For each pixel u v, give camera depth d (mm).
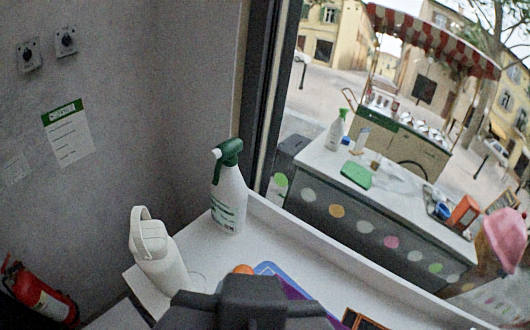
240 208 430
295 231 477
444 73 8818
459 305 811
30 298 260
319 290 387
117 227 752
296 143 2086
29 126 297
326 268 435
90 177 560
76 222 553
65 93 367
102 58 416
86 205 578
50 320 421
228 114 487
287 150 1944
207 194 752
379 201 684
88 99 444
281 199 1913
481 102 3993
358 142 927
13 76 188
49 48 252
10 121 230
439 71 9223
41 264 416
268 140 830
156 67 594
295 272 425
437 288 566
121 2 349
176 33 462
